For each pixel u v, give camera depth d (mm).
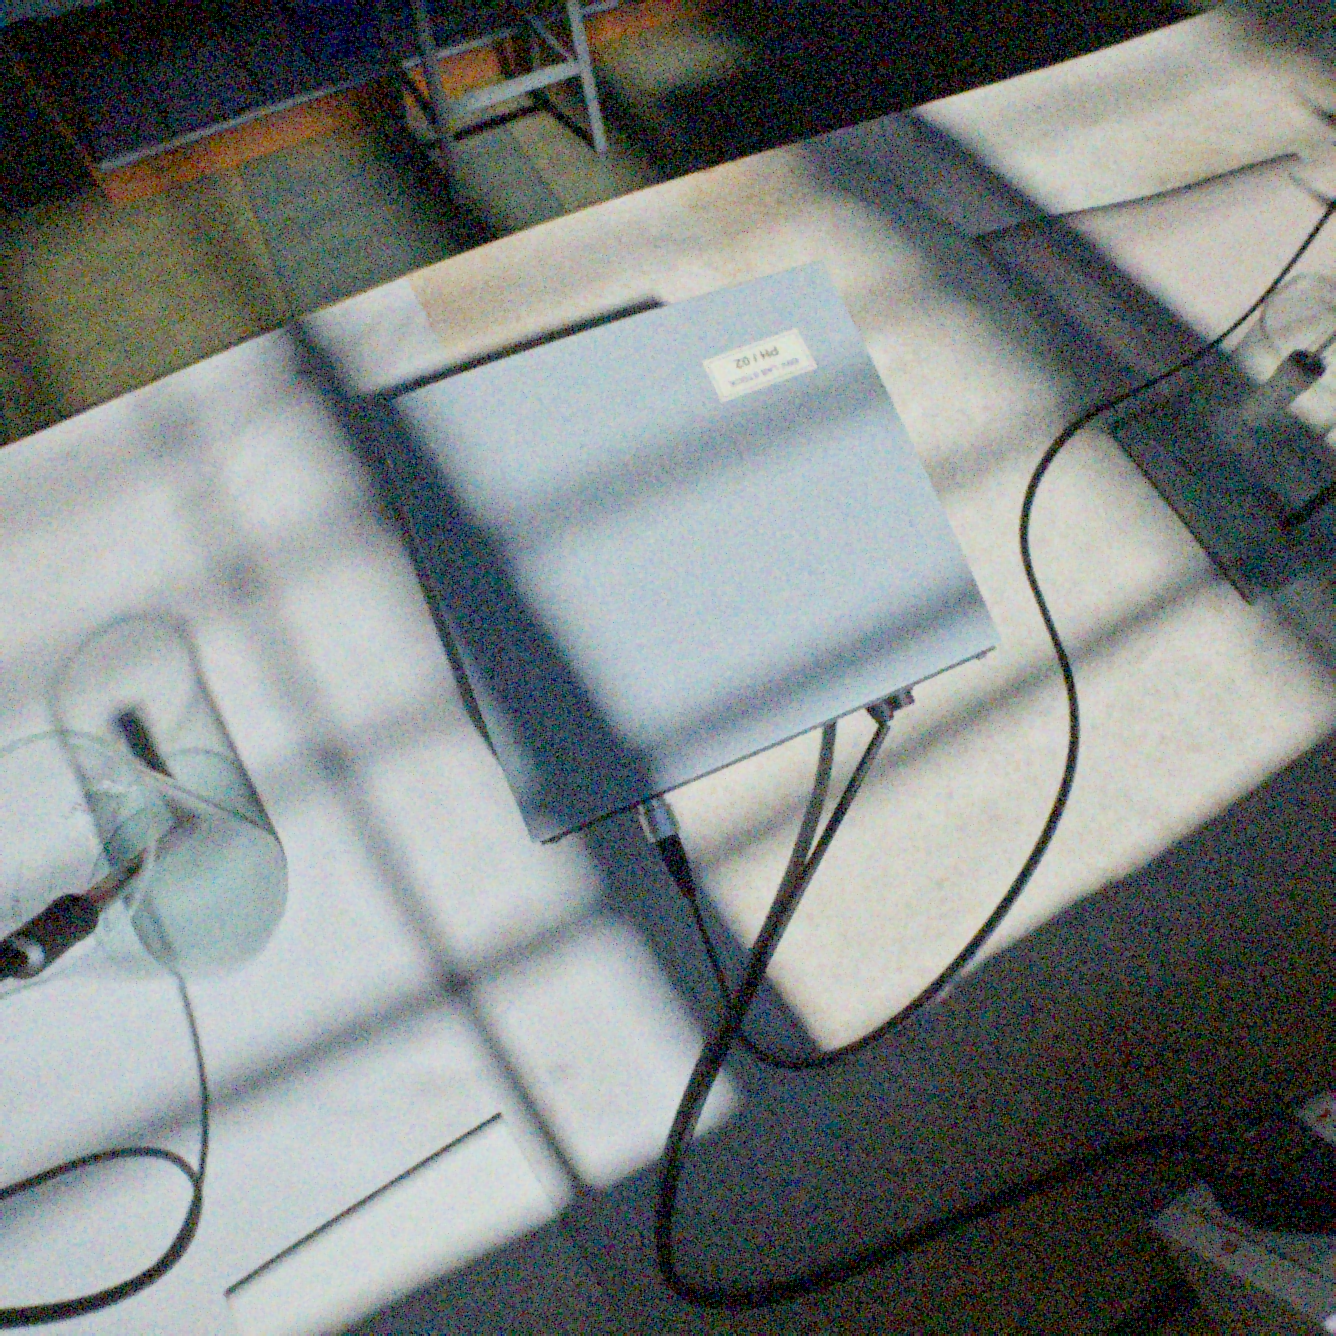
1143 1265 311
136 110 1635
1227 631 421
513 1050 348
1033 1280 310
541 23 1744
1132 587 431
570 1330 305
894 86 1779
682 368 335
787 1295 305
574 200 1619
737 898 372
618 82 1783
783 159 564
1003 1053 344
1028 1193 317
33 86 1419
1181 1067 340
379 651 420
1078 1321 304
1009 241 533
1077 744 394
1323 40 627
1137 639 419
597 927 368
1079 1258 312
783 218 539
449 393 324
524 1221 321
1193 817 383
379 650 420
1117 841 379
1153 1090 336
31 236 1617
